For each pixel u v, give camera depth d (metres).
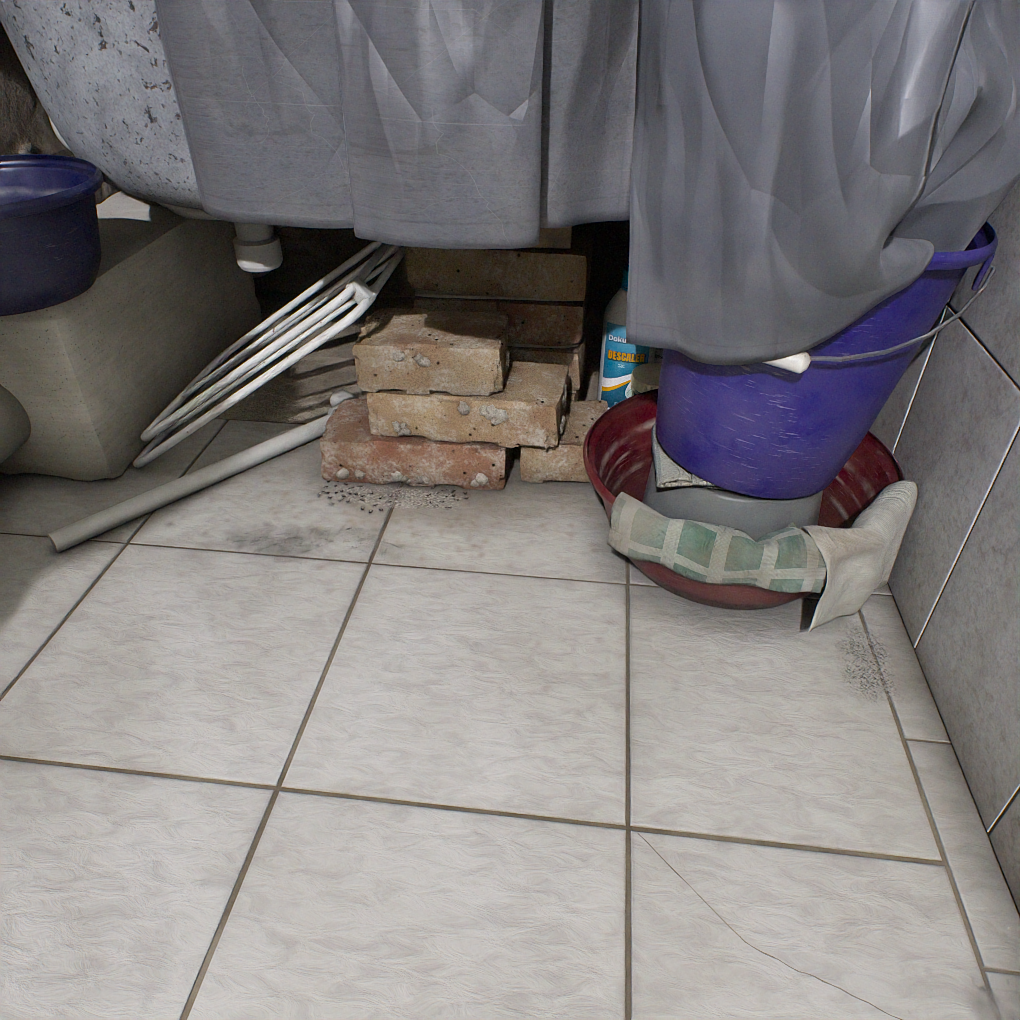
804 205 0.529
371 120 0.636
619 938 0.576
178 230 1.156
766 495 0.783
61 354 0.936
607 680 0.773
